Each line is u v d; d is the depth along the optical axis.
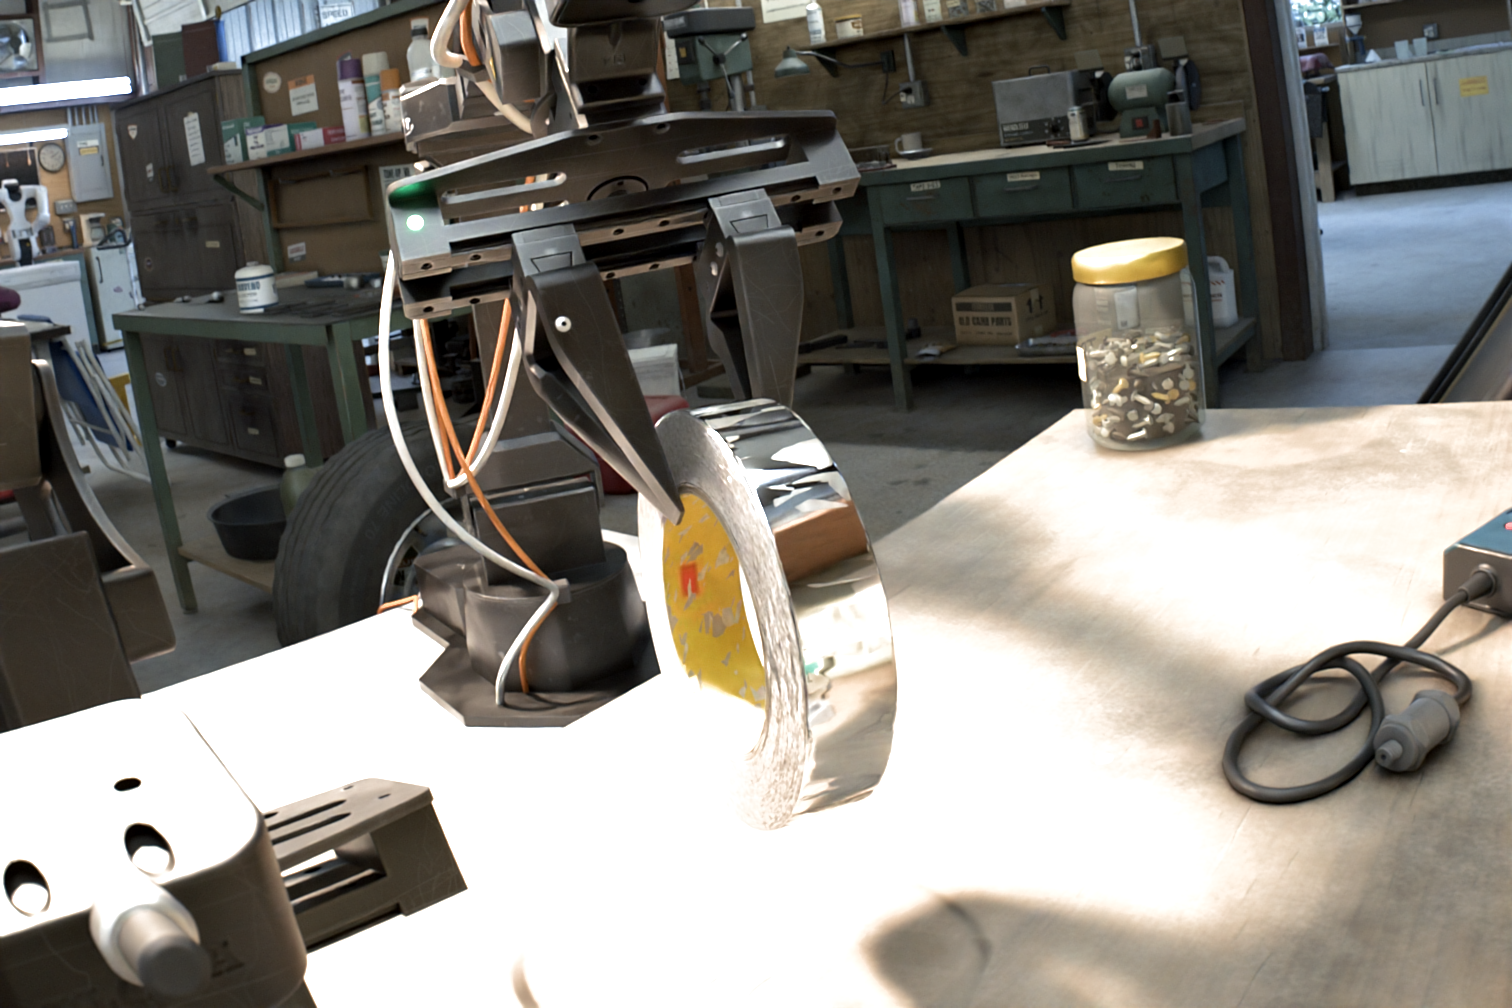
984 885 0.336
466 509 0.834
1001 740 0.429
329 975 0.321
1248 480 0.655
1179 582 0.540
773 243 0.368
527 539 0.844
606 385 0.340
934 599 0.583
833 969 0.306
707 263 0.396
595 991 0.308
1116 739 0.410
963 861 0.352
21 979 0.099
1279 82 4.029
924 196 4.235
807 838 0.384
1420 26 7.664
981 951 0.302
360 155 3.153
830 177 0.399
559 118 0.401
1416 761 0.327
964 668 0.499
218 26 4.654
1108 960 0.284
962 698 0.471
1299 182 4.095
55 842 0.117
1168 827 0.344
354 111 2.925
